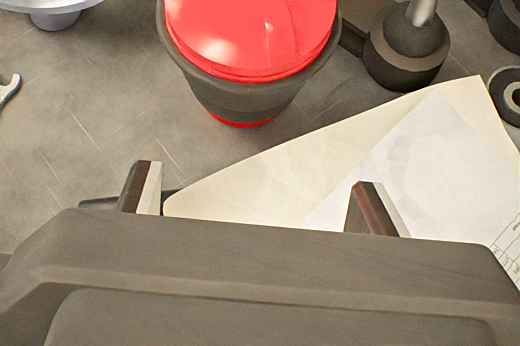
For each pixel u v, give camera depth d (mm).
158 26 356
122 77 437
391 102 412
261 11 319
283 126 428
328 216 396
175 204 367
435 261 144
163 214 391
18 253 146
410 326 128
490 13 456
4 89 424
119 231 141
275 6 320
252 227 148
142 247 137
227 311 126
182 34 339
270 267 136
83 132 421
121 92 433
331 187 397
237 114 393
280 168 394
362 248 145
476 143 402
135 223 145
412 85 430
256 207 392
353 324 127
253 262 137
